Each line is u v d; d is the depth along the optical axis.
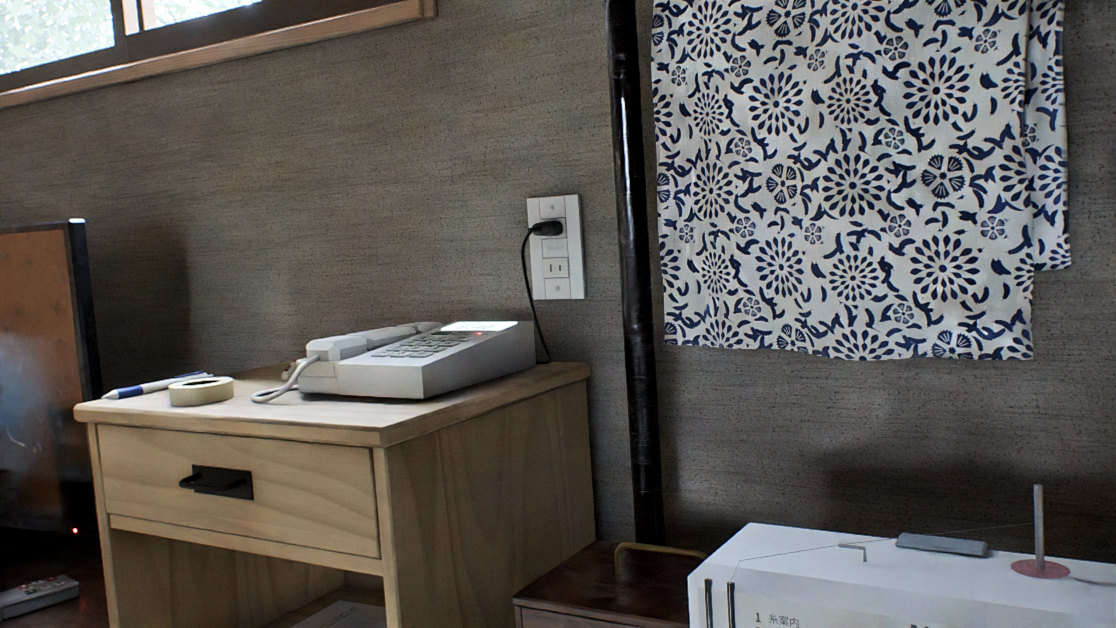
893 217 0.811
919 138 0.800
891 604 0.513
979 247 0.782
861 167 0.815
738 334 0.905
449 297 1.211
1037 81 0.803
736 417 1.026
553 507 1.021
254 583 1.185
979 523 0.909
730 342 0.910
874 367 0.944
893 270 0.814
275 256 1.367
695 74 0.909
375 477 0.805
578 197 1.091
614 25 0.955
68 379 1.282
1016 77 0.760
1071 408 0.858
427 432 0.835
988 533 0.906
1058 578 0.518
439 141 1.192
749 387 1.015
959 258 0.791
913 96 0.798
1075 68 0.827
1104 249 0.830
